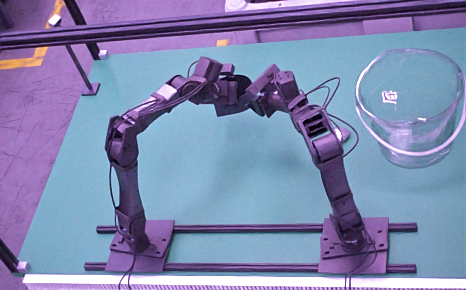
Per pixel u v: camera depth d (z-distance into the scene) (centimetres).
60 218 275.6
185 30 171.0
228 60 306.9
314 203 252.9
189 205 265.0
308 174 261.0
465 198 240.2
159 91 235.4
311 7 162.7
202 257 250.1
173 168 277.6
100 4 484.5
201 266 245.4
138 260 252.2
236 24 167.7
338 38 299.6
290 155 268.2
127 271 248.2
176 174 275.4
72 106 429.9
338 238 237.8
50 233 272.3
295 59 298.0
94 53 325.0
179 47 439.6
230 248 249.7
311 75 290.4
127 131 226.0
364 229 228.2
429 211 240.3
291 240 245.9
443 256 229.4
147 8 470.1
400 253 233.5
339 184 219.6
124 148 227.9
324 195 253.9
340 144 209.7
